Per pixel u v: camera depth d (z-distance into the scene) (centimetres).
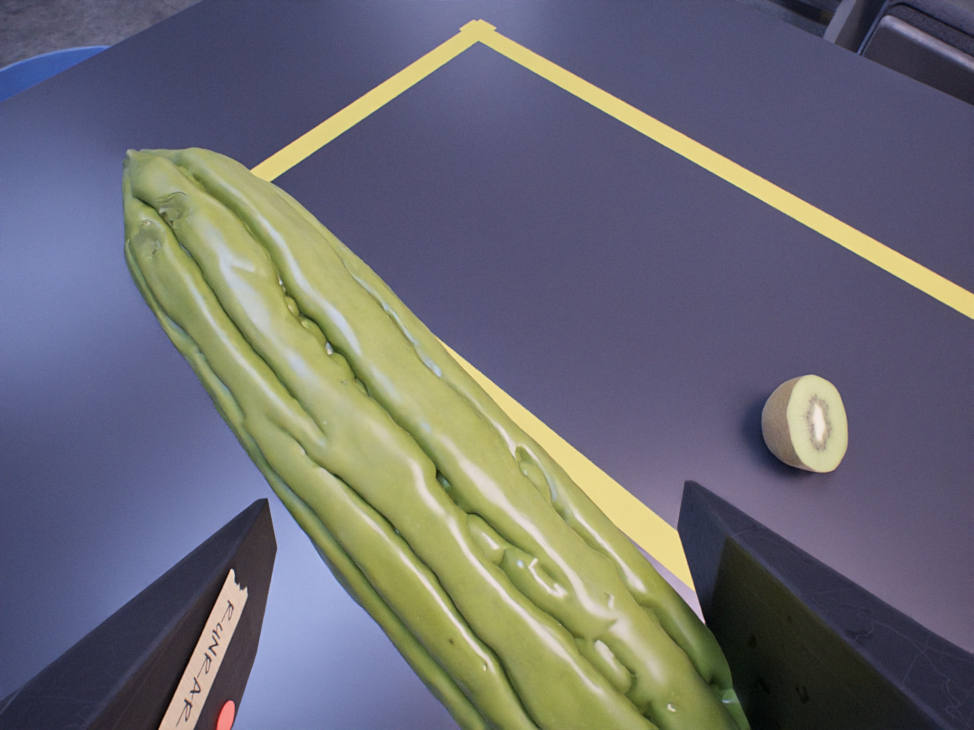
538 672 7.6
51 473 38.8
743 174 52.8
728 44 62.2
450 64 60.0
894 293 46.7
